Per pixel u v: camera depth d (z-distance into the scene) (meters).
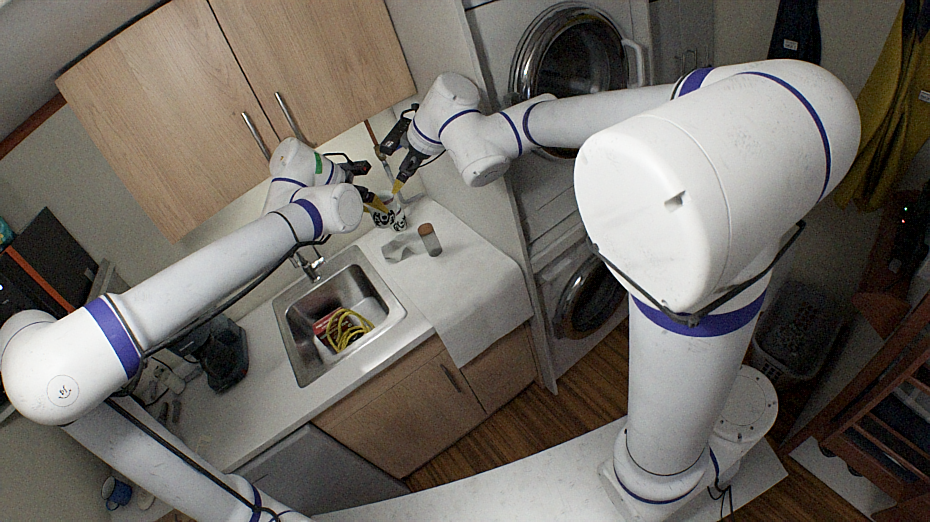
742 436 0.527
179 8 0.614
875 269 0.743
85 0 0.313
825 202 1.279
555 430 1.662
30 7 0.223
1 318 0.522
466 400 1.486
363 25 0.885
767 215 0.178
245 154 0.874
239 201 1.185
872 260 0.764
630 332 0.335
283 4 0.749
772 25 1.080
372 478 1.332
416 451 1.476
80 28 0.392
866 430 0.721
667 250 0.191
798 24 0.912
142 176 0.733
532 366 1.652
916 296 0.580
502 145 0.724
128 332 0.349
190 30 0.654
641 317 0.288
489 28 0.793
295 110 0.899
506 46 0.839
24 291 0.554
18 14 0.216
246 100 0.814
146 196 0.759
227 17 0.690
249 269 0.549
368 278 1.337
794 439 1.102
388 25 0.921
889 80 0.717
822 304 1.399
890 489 0.734
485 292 1.163
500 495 0.828
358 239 1.523
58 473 0.725
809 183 0.186
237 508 0.588
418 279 1.267
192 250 1.150
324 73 0.894
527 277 1.216
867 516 0.854
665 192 0.172
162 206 0.795
